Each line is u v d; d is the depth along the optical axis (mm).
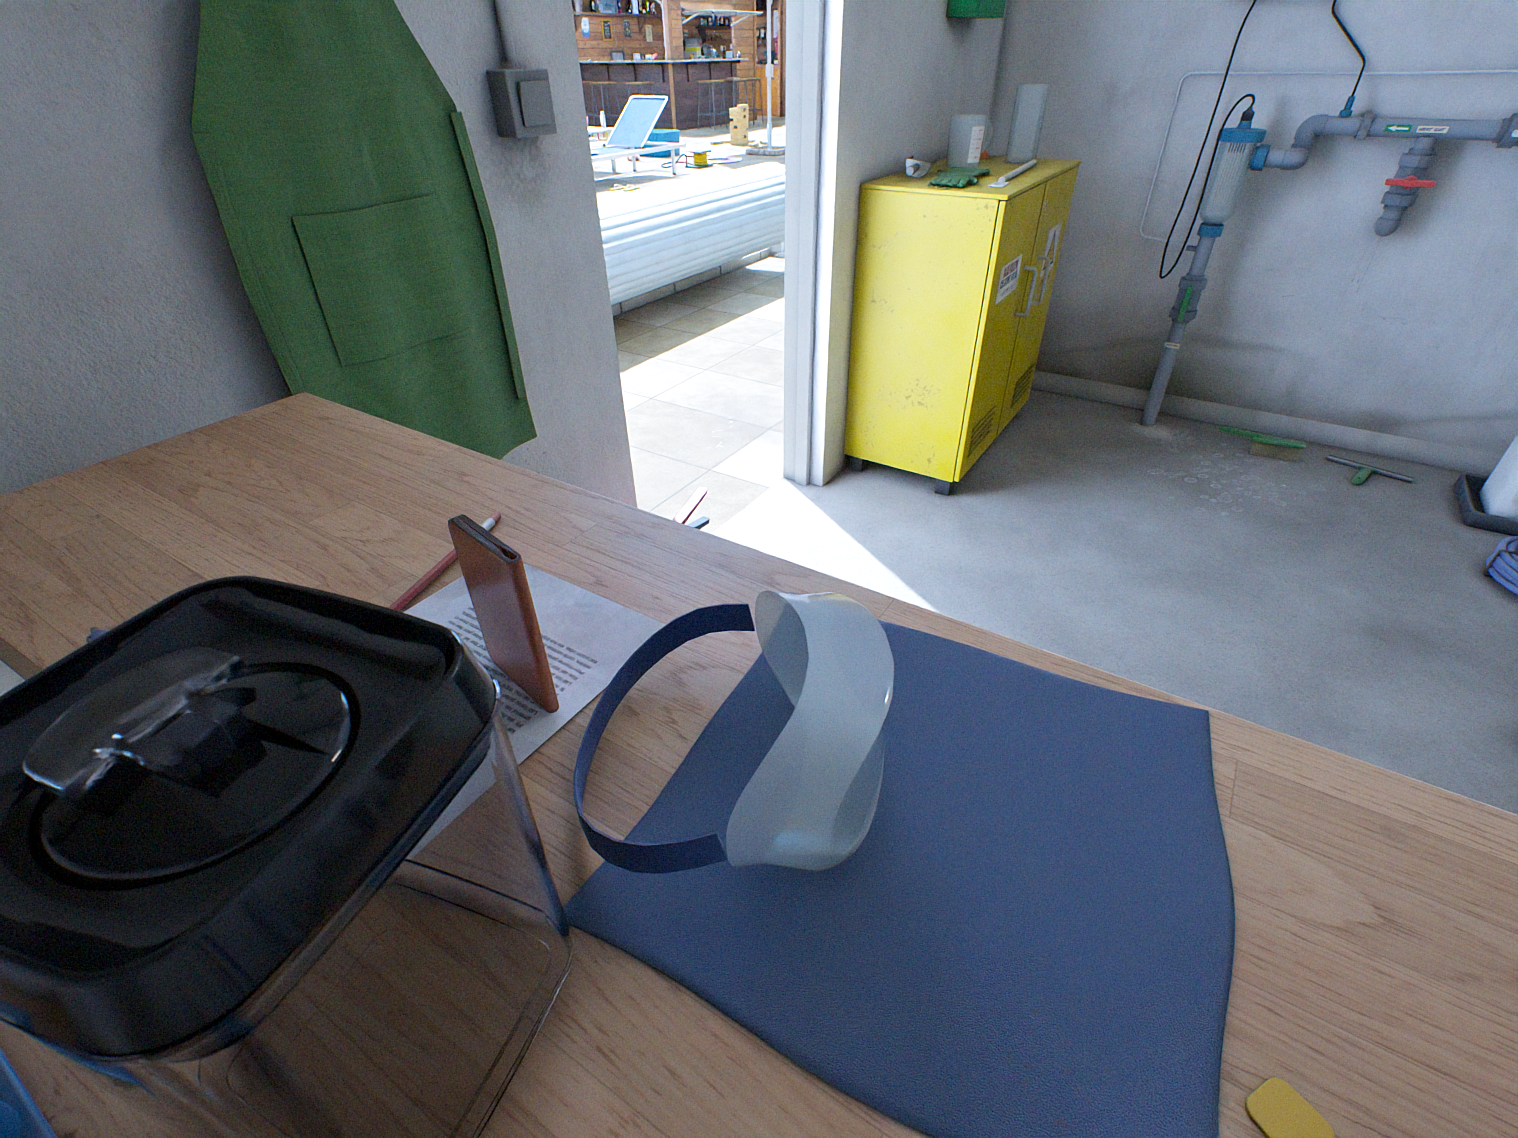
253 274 822
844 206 2002
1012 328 2320
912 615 488
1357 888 327
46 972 133
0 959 135
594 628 479
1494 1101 261
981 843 347
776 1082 269
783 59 15166
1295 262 2459
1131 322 2817
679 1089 267
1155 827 353
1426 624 1847
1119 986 294
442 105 951
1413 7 2040
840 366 2296
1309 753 389
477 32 998
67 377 751
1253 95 2196
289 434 733
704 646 465
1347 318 2460
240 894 145
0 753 186
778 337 3744
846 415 2444
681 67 12958
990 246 1933
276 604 230
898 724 409
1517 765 1486
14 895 159
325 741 190
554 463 1375
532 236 1176
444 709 191
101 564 549
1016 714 414
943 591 1984
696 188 3866
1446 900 322
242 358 880
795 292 2137
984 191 1900
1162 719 408
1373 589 1968
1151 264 2685
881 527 2252
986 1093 264
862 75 1871
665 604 501
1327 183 2318
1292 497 2369
